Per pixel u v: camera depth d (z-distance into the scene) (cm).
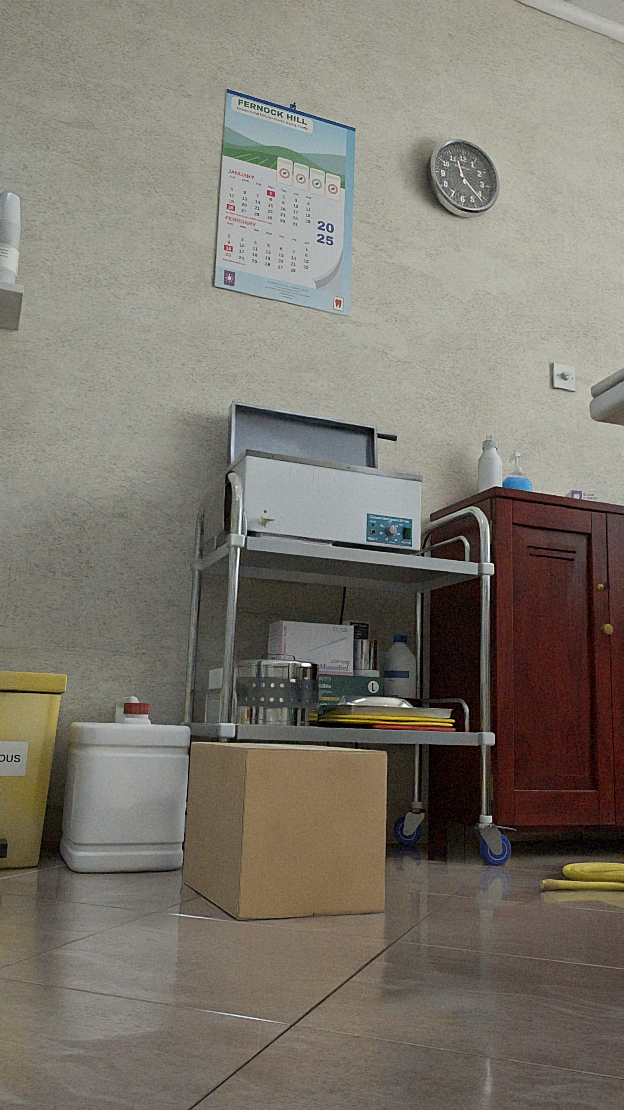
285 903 141.1
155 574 226.5
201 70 256.7
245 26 265.0
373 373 261.4
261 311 250.8
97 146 240.4
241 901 138.3
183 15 257.5
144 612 223.8
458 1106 72.6
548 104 306.7
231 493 209.7
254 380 246.4
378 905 147.4
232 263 249.3
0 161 229.4
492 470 259.8
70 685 214.0
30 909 141.0
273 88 265.0
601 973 114.7
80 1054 80.9
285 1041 86.1
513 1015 96.4
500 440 274.8
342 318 260.6
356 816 148.5
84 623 217.8
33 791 180.8
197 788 166.0
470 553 235.5
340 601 244.9
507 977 111.3
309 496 212.5
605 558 237.1
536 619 225.8
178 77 253.4
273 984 104.9
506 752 215.4
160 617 225.1
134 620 222.5
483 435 272.7
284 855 142.3
